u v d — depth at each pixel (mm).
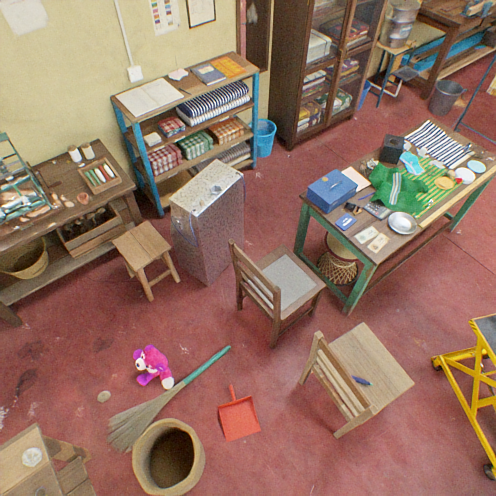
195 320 2600
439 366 2331
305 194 2273
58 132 2439
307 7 2557
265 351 2469
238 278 2245
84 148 2405
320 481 2032
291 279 2269
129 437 2140
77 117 2452
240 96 2848
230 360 2433
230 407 2257
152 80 2603
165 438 2140
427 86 4075
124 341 2508
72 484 1855
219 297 2706
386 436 2164
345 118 3985
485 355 2405
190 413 2240
